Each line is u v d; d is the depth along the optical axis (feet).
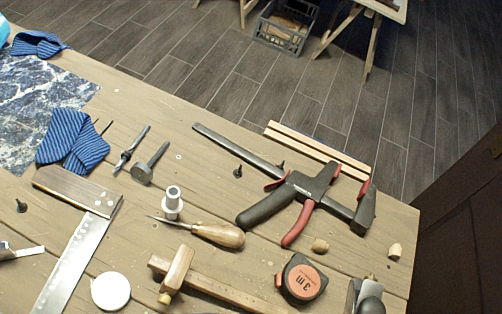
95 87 2.088
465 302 2.071
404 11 5.795
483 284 1.962
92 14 6.352
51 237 1.544
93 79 2.125
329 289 1.754
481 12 11.689
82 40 5.905
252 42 6.962
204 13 7.140
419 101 7.300
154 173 1.876
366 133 6.309
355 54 7.637
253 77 6.385
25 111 1.868
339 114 6.405
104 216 1.632
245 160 2.069
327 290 1.748
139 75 5.760
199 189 1.892
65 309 1.391
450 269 2.331
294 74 6.710
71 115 1.862
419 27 9.317
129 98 2.111
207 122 2.155
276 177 2.057
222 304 1.588
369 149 6.106
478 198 2.265
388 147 6.259
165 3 7.043
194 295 1.579
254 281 1.687
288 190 1.925
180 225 1.727
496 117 7.874
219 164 2.010
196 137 2.074
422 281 2.609
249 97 6.079
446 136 6.894
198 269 1.650
